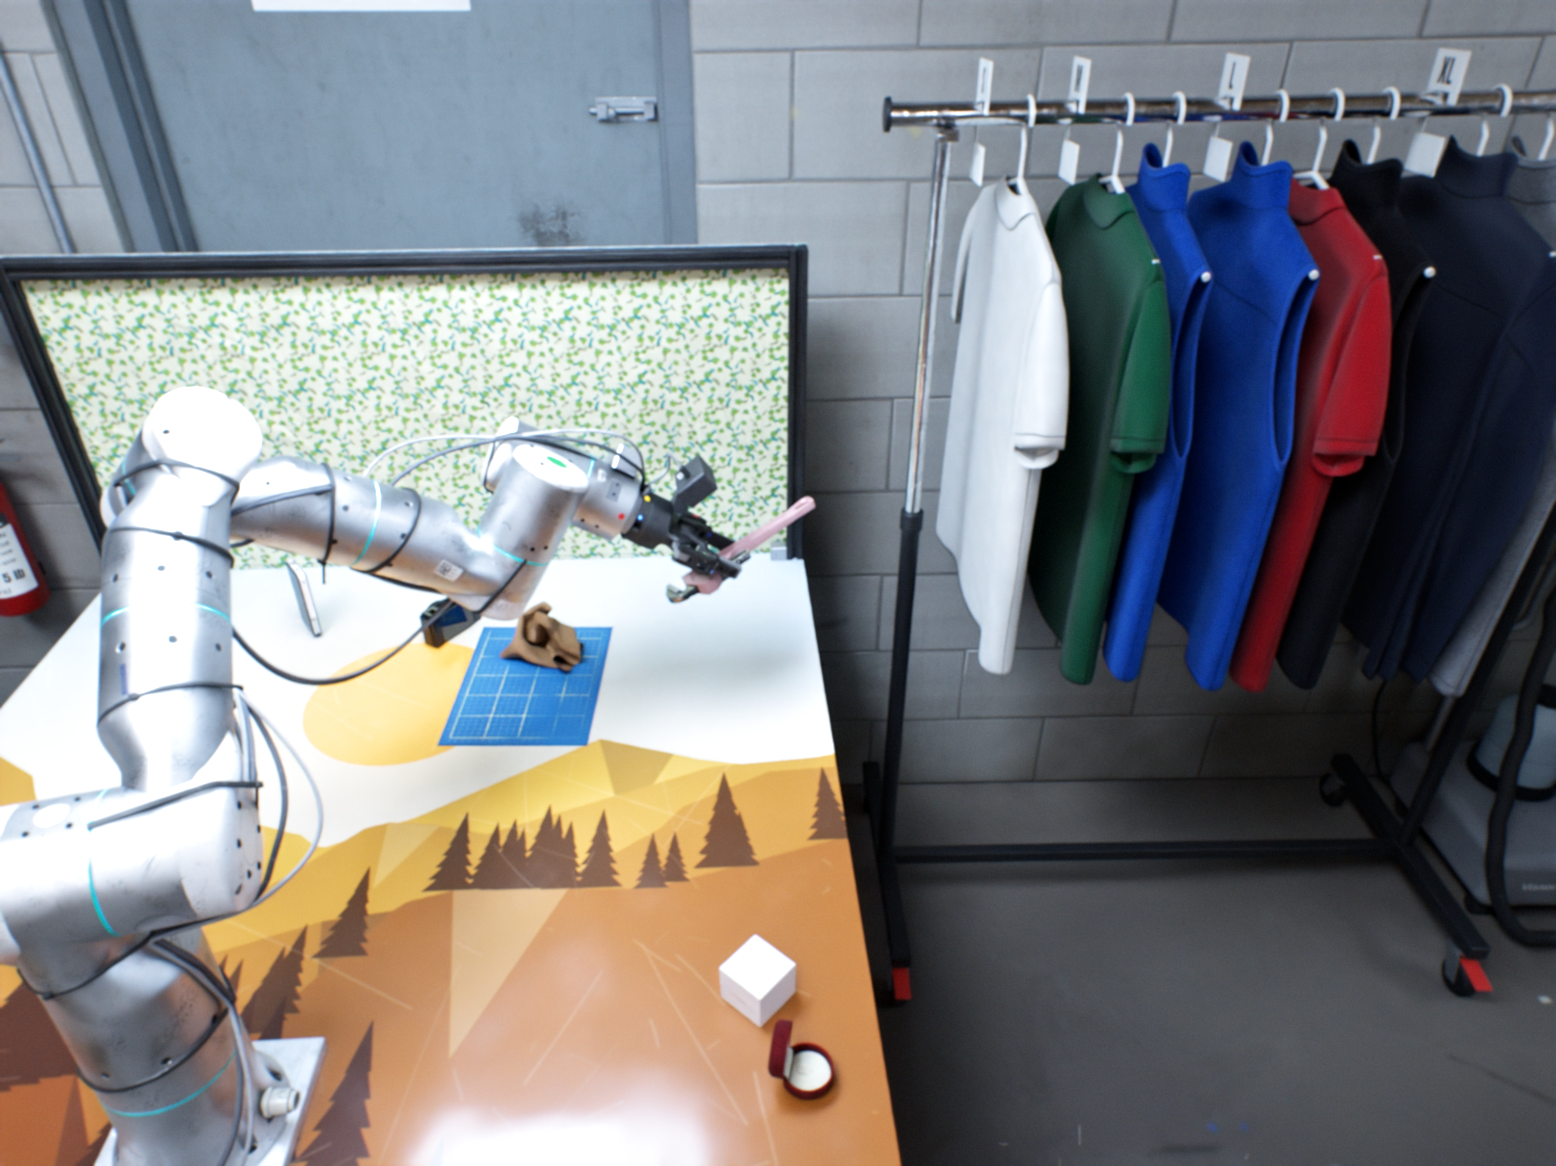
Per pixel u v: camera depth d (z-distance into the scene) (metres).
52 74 1.755
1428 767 2.183
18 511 2.182
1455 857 2.300
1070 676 1.730
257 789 0.913
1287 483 1.586
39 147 1.813
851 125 1.817
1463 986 2.099
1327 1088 1.973
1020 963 2.199
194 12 1.823
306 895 1.344
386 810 1.466
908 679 2.464
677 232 1.934
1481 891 2.228
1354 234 1.437
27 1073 1.149
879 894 2.351
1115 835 2.493
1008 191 1.563
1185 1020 2.089
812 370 2.051
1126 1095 1.961
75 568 2.257
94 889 0.831
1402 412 1.487
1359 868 2.408
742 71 1.768
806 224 1.903
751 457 1.916
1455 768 2.388
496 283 1.727
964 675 2.461
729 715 1.629
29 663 2.387
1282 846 2.285
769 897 1.334
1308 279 1.444
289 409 1.826
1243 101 1.482
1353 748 2.605
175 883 0.844
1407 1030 2.071
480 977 1.240
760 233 1.910
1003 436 1.628
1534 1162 1.863
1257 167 1.509
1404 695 2.518
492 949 1.273
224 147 1.938
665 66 1.788
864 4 1.720
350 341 1.767
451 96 1.898
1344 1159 1.865
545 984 1.232
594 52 1.865
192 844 0.847
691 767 1.533
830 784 1.502
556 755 1.556
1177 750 2.597
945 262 1.945
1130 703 2.516
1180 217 1.477
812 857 1.389
